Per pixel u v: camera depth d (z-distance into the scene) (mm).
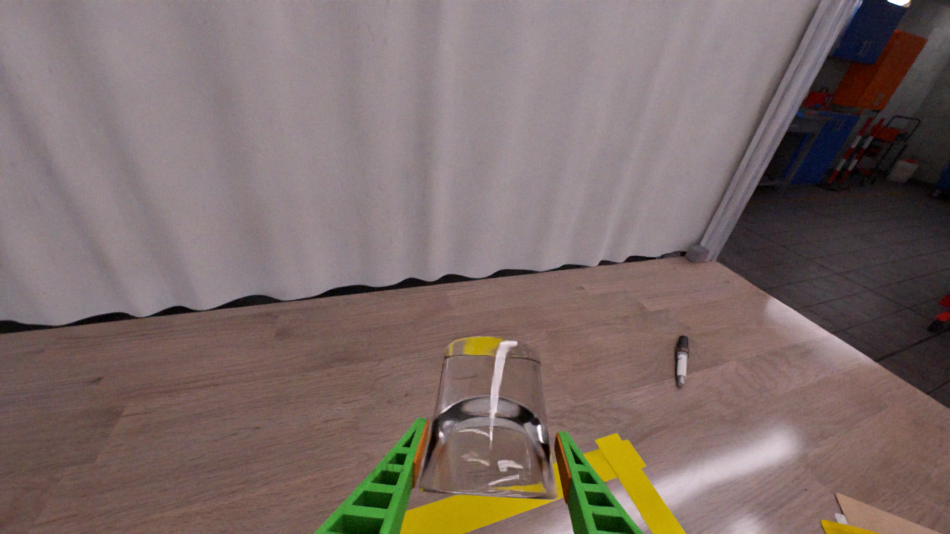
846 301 2114
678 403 394
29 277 360
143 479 274
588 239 610
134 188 355
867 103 4188
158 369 360
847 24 3438
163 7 299
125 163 340
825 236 3028
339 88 375
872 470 346
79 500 257
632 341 476
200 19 305
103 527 245
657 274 638
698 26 460
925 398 439
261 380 363
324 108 380
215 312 439
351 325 446
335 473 294
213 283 434
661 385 415
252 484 280
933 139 5093
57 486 262
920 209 4184
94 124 322
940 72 4905
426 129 424
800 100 542
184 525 252
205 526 253
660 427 365
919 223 3679
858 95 4104
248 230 422
